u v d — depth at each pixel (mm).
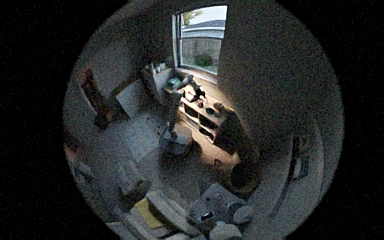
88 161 725
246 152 1456
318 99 269
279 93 636
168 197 748
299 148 400
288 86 518
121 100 1360
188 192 1038
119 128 1592
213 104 1267
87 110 857
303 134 446
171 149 1152
